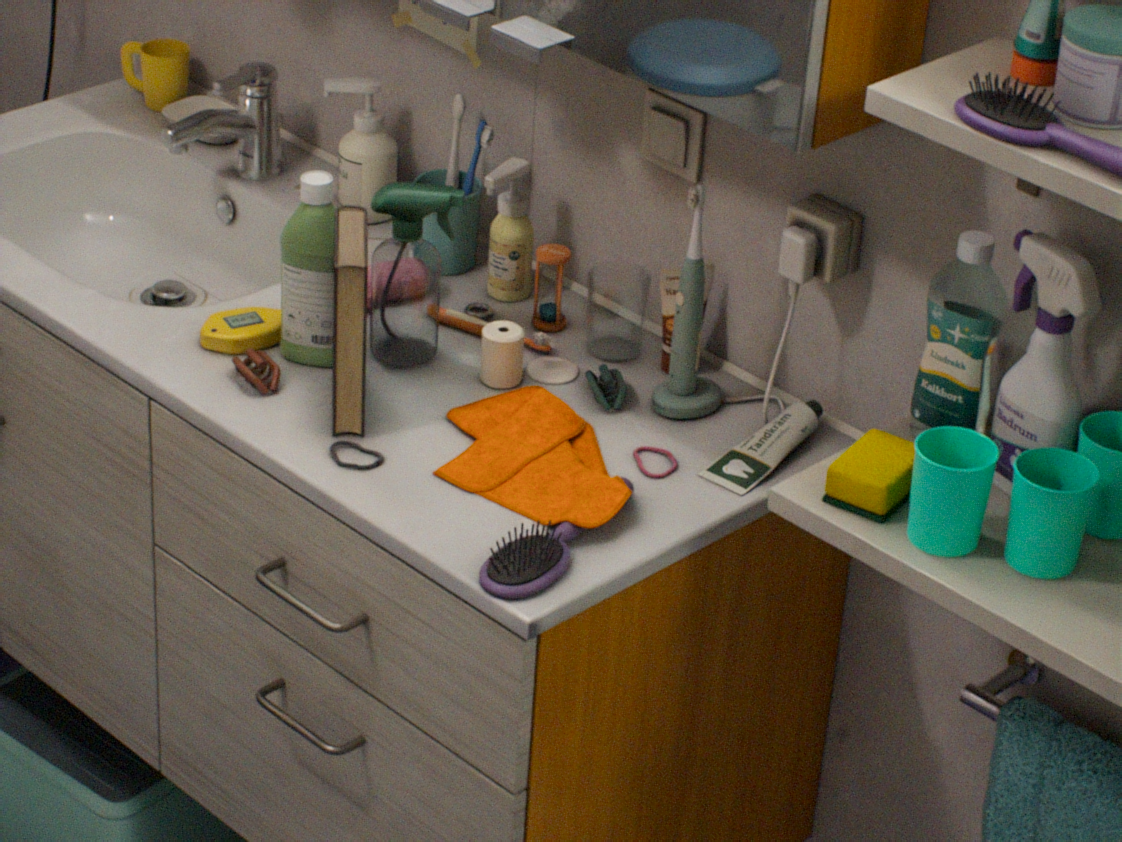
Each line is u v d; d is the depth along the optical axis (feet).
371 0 9.910
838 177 8.492
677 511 8.350
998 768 8.371
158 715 9.663
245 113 10.084
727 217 8.925
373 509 8.254
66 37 11.531
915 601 8.904
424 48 9.781
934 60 8.038
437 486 8.393
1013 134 7.119
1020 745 8.260
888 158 8.309
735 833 9.281
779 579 8.761
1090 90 7.210
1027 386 7.810
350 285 8.338
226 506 8.805
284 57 10.428
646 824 8.806
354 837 8.940
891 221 8.391
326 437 8.609
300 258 8.784
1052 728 8.209
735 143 8.777
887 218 8.399
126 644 9.640
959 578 7.595
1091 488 7.465
